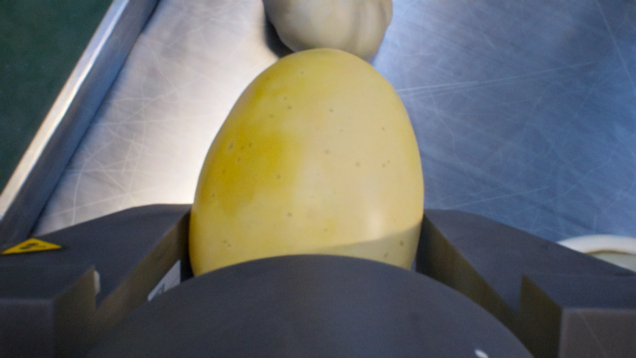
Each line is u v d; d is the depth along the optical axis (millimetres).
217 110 177
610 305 69
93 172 168
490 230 131
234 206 123
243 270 51
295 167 122
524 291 79
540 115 192
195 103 177
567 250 117
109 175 168
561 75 197
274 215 120
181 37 181
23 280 70
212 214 127
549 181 187
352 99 132
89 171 168
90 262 98
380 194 126
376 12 163
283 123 127
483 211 182
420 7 195
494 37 197
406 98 187
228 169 127
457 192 182
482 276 98
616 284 76
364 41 163
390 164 130
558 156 190
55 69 1002
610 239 160
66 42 1016
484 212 182
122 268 96
